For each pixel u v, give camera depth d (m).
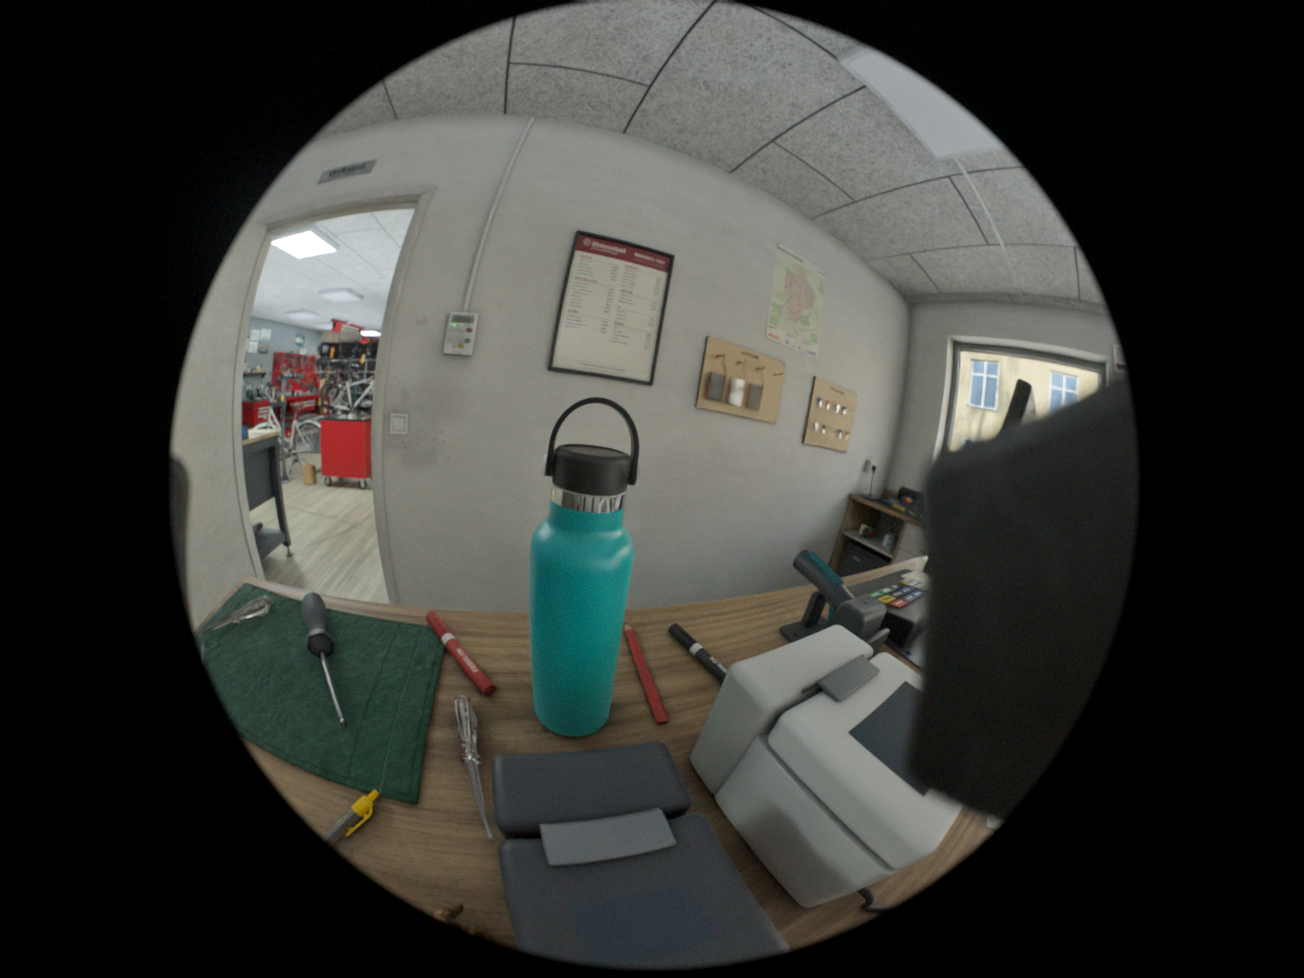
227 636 0.109
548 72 0.511
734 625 0.454
